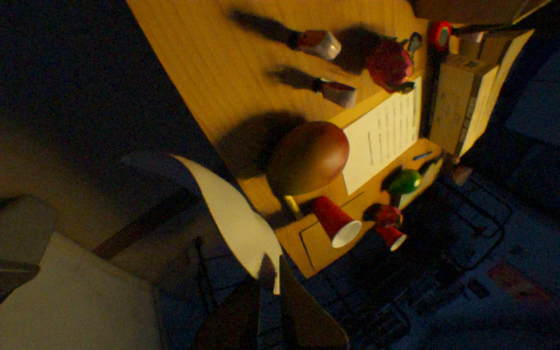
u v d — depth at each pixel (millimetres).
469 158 2705
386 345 1411
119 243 1189
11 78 549
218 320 82
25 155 668
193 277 1749
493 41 367
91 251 1102
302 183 302
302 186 306
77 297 838
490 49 380
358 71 344
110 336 881
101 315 912
